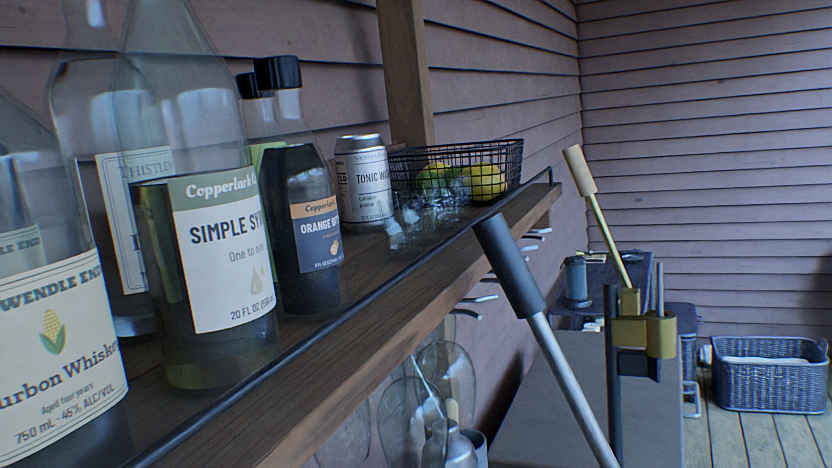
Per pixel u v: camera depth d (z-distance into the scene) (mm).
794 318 3473
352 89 1043
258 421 309
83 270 240
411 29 1013
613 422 1017
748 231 3461
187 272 324
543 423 1490
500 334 1875
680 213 3581
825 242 3329
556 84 2895
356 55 1044
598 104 3609
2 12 490
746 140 3359
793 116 3247
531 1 2422
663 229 3640
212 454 282
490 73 1860
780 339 3179
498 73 1947
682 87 3422
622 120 3578
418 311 450
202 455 282
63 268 231
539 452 1370
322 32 952
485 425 1721
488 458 1372
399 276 432
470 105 1628
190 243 321
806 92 3201
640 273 2622
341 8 1021
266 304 355
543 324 499
